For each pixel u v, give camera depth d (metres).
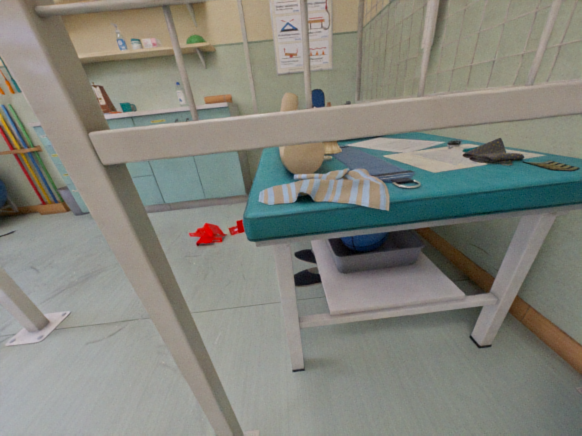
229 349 0.813
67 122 0.189
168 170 1.882
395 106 0.201
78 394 0.723
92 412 0.674
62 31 0.183
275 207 0.395
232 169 1.915
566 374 0.647
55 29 0.177
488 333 0.700
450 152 0.627
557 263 0.676
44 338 0.930
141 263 0.259
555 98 0.208
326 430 0.586
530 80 0.213
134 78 1.968
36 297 1.173
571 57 0.592
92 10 0.166
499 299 0.639
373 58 1.661
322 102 1.657
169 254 1.427
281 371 0.728
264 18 1.844
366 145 0.844
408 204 0.383
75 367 0.807
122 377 0.759
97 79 1.953
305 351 0.780
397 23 1.295
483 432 0.555
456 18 0.933
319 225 0.387
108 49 1.865
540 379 0.642
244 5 1.799
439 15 1.022
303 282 1.049
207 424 0.621
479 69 0.856
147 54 1.814
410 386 0.657
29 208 2.420
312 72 2.040
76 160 0.203
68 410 0.685
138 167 1.854
